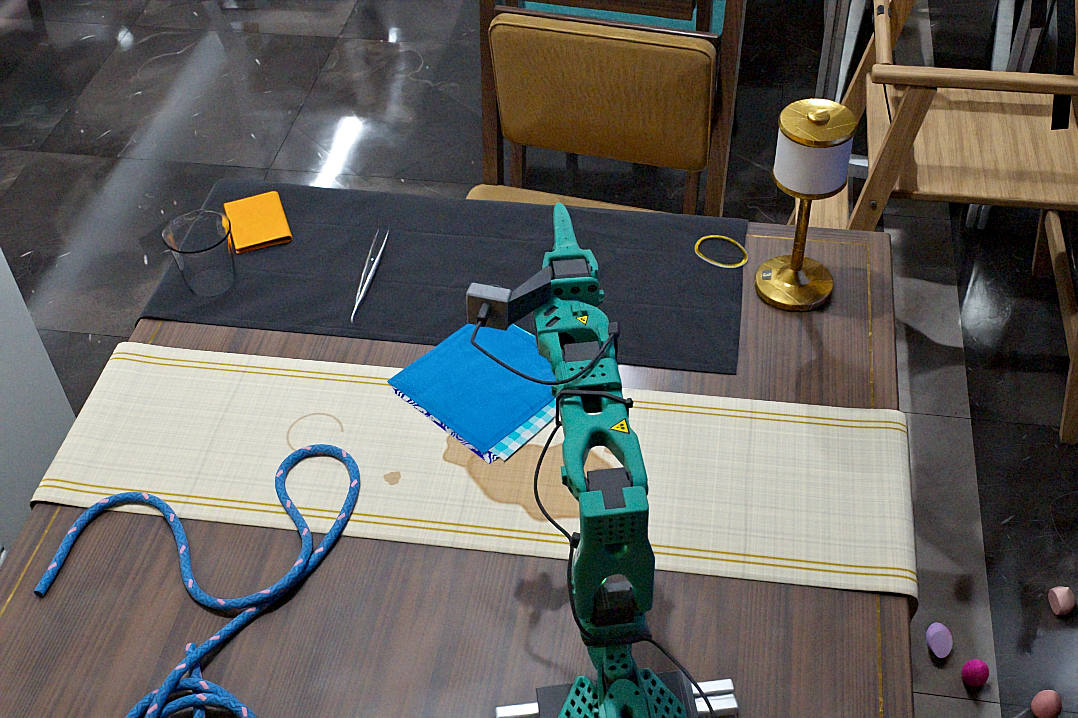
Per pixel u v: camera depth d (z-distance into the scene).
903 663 1.143
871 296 1.493
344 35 3.405
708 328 1.461
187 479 1.328
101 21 3.506
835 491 1.285
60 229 2.848
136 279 2.715
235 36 3.422
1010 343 2.481
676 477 1.306
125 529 1.285
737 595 1.202
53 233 2.838
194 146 3.060
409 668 1.158
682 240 1.575
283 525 1.279
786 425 1.351
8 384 1.775
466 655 1.166
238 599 1.198
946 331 2.512
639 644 1.167
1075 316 2.243
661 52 1.851
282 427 1.376
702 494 1.289
